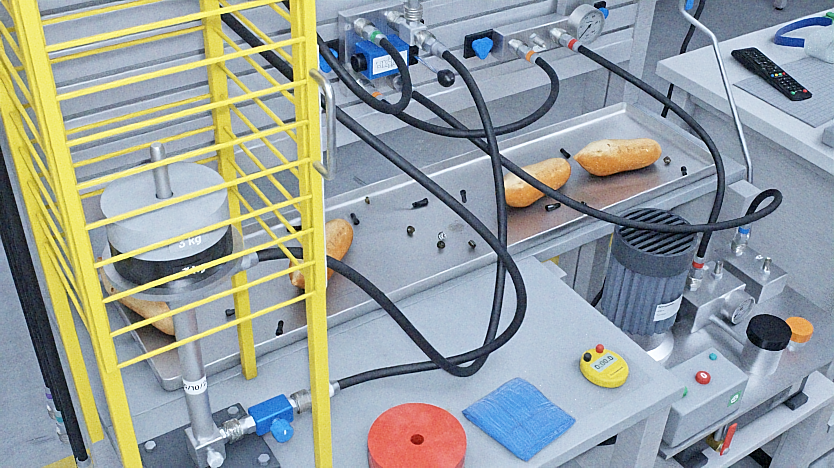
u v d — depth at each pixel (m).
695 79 1.873
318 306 0.924
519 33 1.558
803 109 1.782
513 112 3.467
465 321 1.341
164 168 0.865
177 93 1.304
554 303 1.379
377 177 3.085
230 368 1.250
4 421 2.189
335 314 1.308
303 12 0.731
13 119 0.850
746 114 1.778
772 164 1.849
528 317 1.352
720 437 1.484
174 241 0.777
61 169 0.683
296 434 1.162
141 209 0.743
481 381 1.246
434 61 1.539
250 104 1.385
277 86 0.754
